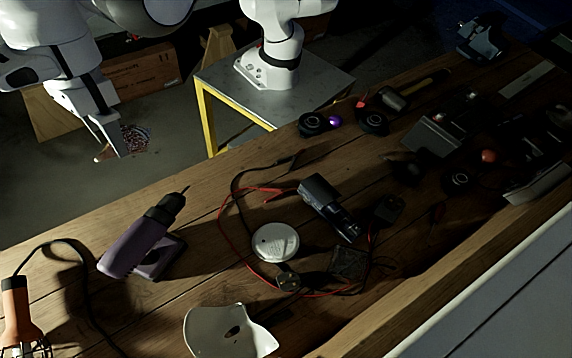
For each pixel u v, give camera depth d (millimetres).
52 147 1845
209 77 1150
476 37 1244
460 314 472
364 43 2572
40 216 1659
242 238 836
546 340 470
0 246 1572
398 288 789
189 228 832
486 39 1221
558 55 1422
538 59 1323
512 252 539
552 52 1433
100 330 699
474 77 1226
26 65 394
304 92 1169
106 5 358
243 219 856
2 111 1915
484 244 692
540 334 473
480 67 1257
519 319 479
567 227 563
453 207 952
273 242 804
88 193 1745
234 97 1121
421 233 901
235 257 812
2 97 1959
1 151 1798
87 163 1825
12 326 641
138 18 368
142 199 853
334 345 650
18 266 744
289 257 816
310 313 771
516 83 1135
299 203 901
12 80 394
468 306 479
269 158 956
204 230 834
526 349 461
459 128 894
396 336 586
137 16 366
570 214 576
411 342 448
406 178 933
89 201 1725
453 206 954
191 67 2246
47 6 366
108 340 692
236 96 1124
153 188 871
